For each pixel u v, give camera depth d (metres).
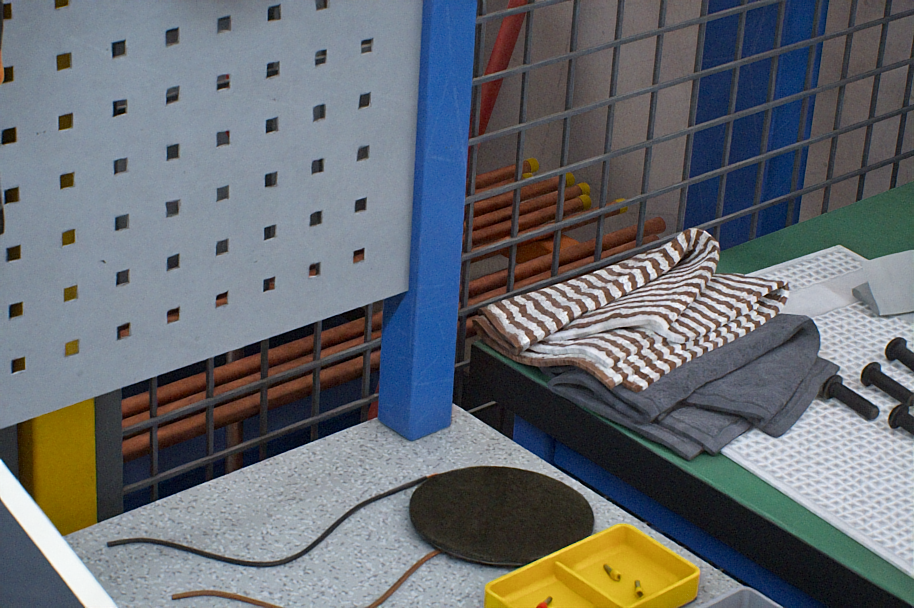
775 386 1.633
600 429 1.633
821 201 2.457
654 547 1.486
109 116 1.340
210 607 1.429
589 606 1.446
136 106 1.351
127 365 1.427
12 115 1.294
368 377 1.766
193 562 1.472
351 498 1.552
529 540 1.500
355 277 1.533
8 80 1.422
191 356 1.460
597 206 2.510
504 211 2.483
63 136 1.324
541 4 1.726
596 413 1.635
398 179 1.524
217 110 1.394
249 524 1.516
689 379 1.617
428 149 1.516
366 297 1.548
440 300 1.583
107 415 1.584
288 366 2.139
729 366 1.640
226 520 1.519
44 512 1.562
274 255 1.475
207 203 1.418
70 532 1.586
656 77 1.857
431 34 1.478
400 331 1.594
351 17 1.438
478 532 1.504
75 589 1.033
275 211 1.460
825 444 1.607
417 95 1.505
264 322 1.492
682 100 2.580
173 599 1.432
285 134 1.440
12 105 1.291
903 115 2.121
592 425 1.639
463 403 3.047
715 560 1.627
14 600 1.019
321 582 1.460
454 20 1.485
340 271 1.521
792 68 2.110
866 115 2.375
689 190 2.235
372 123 1.487
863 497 1.546
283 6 1.397
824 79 2.407
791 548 1.513
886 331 1.768
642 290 1.702
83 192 1.350
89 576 1.041
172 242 1.412
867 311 1.797
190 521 1.515
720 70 1.903
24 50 1.282
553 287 1.743
